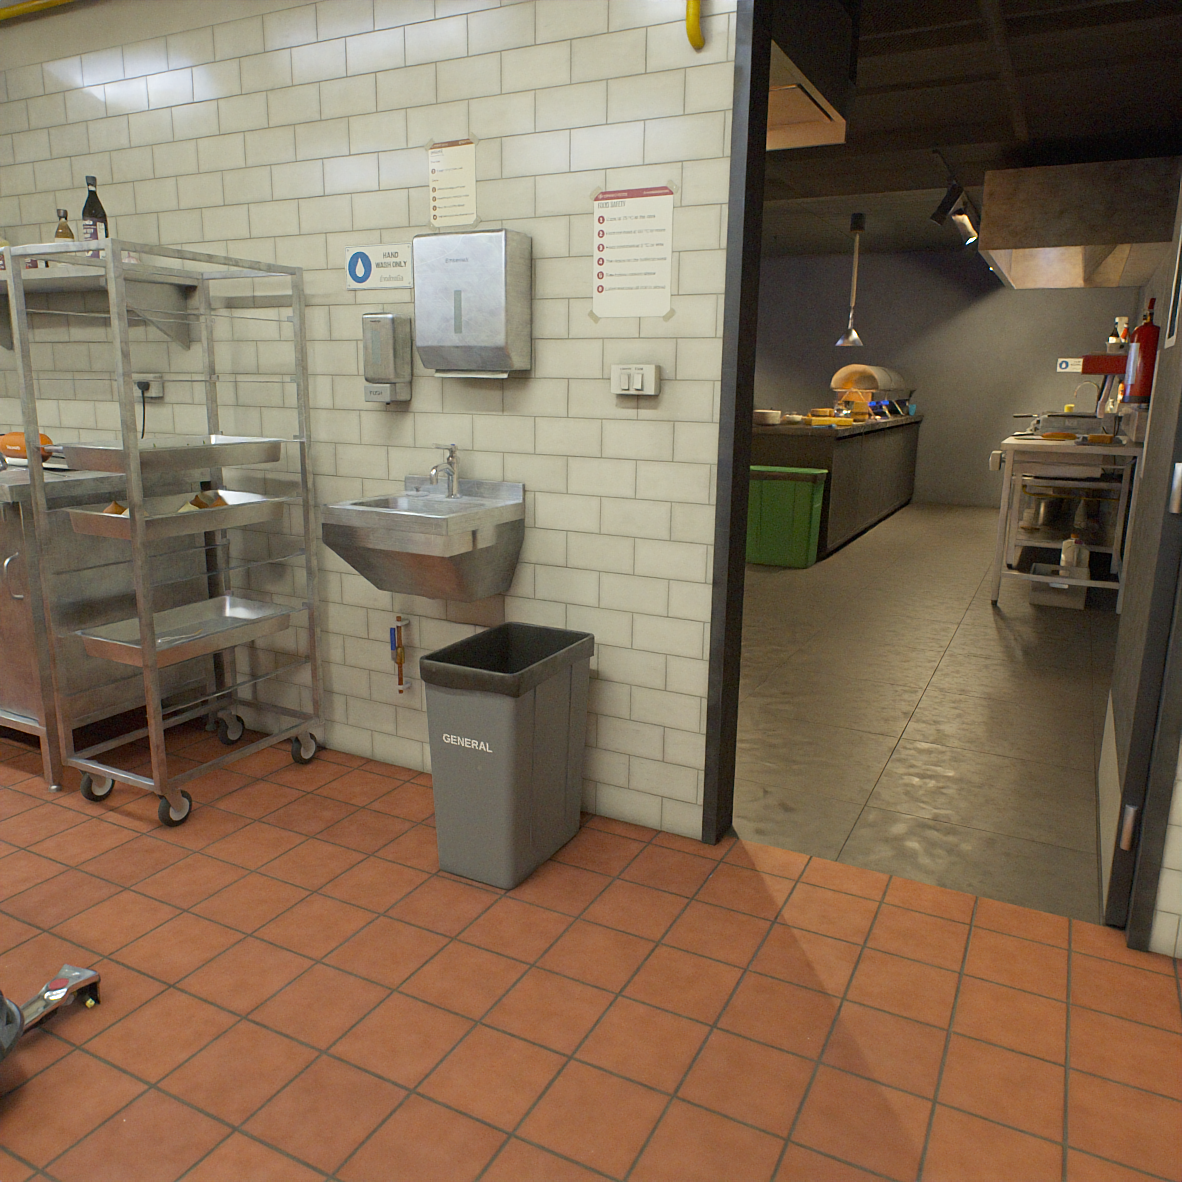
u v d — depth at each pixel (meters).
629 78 2.205
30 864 2.321
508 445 2.542
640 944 2.030
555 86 2.293
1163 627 1.962
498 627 2.490
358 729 2.992
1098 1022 1.802
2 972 1.903
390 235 2.592
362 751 3.001
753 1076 1.649
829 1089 1.621
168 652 2.469
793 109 2.986
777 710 3.491
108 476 2.746
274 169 2.735
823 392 9.918
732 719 2.478
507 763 2.147
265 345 2.875
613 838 2.497
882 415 9.091
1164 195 5.075
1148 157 5.384
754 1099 1.596
